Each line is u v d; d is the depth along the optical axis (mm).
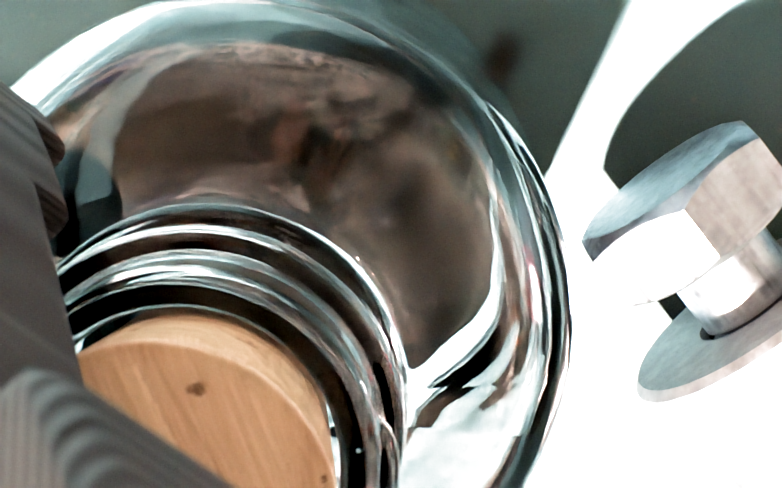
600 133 181
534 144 181
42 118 101
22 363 71
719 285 165
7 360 71
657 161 174
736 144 162
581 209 182
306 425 81
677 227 159
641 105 180
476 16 179
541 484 187
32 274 79
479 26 179
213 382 81
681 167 166
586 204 182
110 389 81
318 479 81
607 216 169
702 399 161
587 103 180
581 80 180
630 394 185
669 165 170
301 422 81
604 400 185
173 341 81
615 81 180
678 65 179
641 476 186
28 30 180
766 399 159
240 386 81
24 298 77
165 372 81
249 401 81
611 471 186
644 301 164
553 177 181
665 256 161
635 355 184
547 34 179
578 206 182
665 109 180
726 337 165
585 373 185
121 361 81
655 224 160
